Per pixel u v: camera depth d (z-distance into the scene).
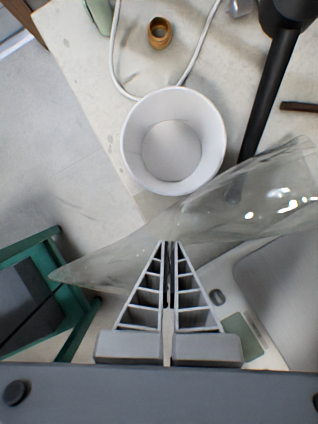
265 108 0.185
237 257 0.251
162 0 0.235
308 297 0.249
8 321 0.835
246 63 0.242
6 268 0.848
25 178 1.010
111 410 0.069
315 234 0.239
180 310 0.109
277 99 0.246
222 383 0.073
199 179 0.204
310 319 0.253
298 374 0.075
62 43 0.244
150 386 0.073
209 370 0.076
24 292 0.817
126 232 1.033
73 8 0.239
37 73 0.945
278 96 0.245
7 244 1.057
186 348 0.095
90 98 0.251
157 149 0.252
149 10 0.237
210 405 0.069
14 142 0.988
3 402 0.069
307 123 0.249
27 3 0.729
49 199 1.021
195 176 0.229
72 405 0.070
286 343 0.258
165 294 0.118
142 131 0.230
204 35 0.236
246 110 0.248
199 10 0.236
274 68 0.167
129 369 0.076
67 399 0.071
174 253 0.134
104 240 1.041
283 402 0.070
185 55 0.242
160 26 0.235
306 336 0.256
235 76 0.244
